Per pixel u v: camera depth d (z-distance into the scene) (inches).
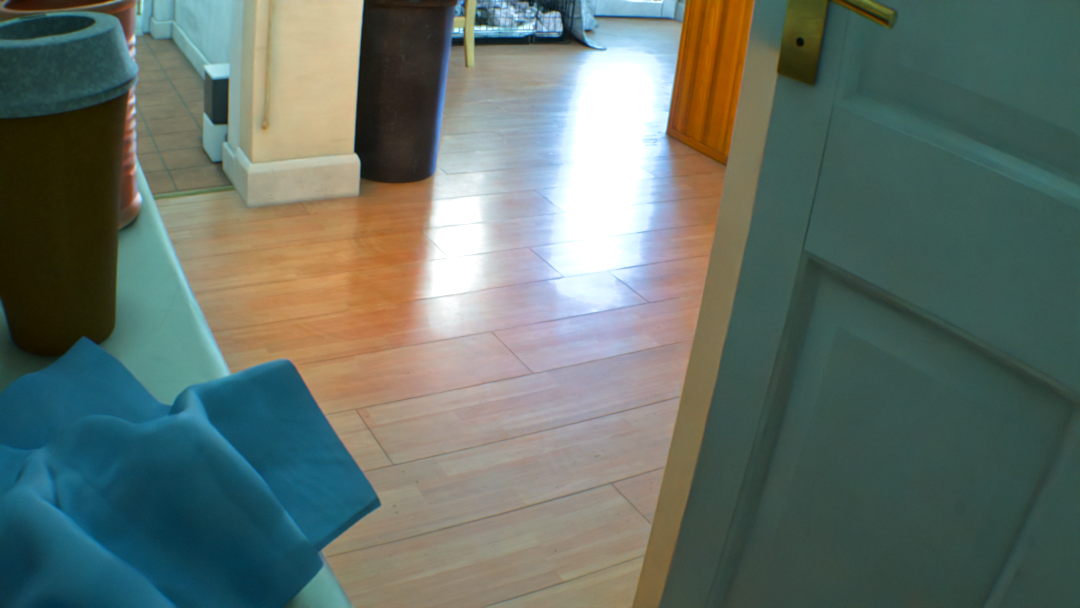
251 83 105.09
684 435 40.85
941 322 30.28
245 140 110.15
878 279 31.92
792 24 32.14
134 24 16.50
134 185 17.76
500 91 168.20
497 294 97.21
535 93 169.49
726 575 40.86
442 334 88.68
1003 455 29.17
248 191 109.09
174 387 13.00
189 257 96.78
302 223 107.72
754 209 35.57
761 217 35.39
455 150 136.19
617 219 119.15
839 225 32.76
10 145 11.27
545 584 60.48
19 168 11.48
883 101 30.74
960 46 27.62
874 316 32.74
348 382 79.50
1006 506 29.45
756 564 39.29
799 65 32.33
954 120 28.73
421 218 112.63
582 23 210.43
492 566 61.52
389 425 74.71
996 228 27.90
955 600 31.55
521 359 86.24
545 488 69.83
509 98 164.53
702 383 39.45
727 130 142.83
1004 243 27.77
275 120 107.74
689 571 42.24
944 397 30.75
